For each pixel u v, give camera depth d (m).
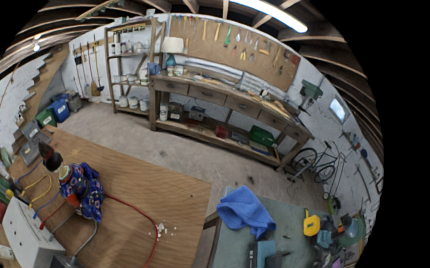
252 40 0.853
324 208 1.187
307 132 0.948
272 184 1.479
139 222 0.296
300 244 0.245
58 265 0.106
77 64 1.570
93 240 0.233
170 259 0.242
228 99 1.150
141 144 1.661
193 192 0.376
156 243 0.266
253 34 0.778
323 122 1.076
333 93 0.629
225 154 1.738
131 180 0.374
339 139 0.980
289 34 0.432
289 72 0.925
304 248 0.228
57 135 0.460
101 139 1.639
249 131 1.843
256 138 1.699
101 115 2.066
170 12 0.852
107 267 0.196
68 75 1.877
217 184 1.395
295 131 1.046
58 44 0.903
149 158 1.521
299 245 0.243
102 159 0.409
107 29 0.863
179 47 1.026
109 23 0.974
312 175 1.762
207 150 1.741
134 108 2.037
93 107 2.280
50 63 1.024
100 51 1.402
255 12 0.462
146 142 1.697
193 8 0.647
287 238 0.272
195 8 0.679
